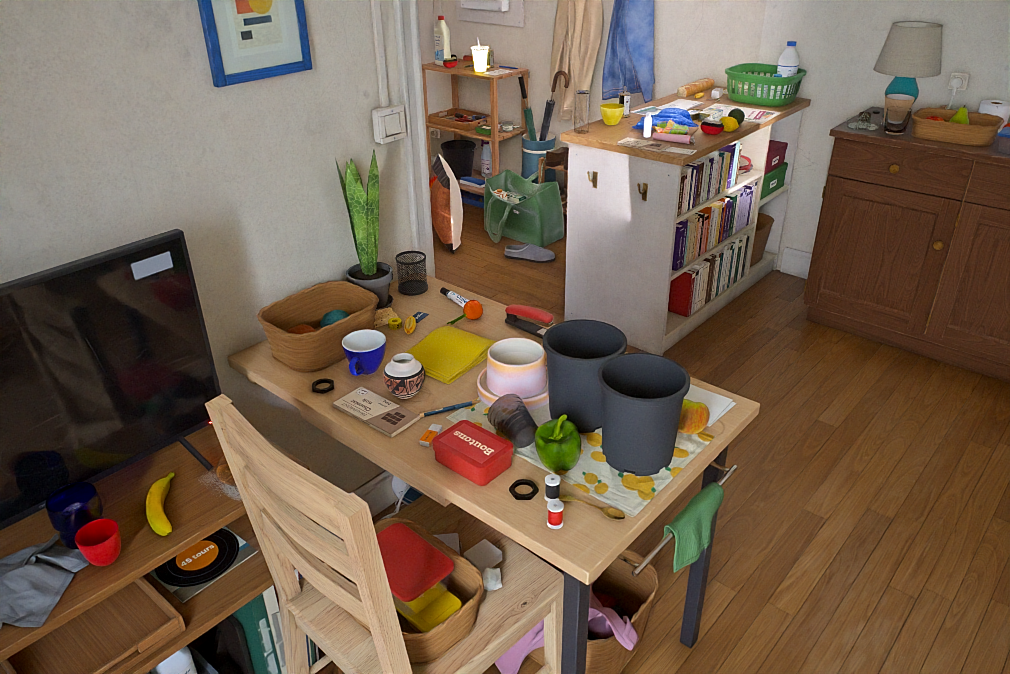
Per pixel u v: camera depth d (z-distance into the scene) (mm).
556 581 1601
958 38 3061
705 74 3806
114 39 1442
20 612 1283
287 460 1175
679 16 3780
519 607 1545
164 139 1572
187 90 1576
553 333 1576
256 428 1988
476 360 1797
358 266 2046
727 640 2012
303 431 2114
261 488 1328
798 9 3410
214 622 1558
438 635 1404
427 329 1948
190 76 1572
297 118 1790
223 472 1551
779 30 3497
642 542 2320
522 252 4083
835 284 3293
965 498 2460
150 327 1484
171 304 1502
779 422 2825
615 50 3990
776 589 2157
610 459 1459
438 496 1573
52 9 1351
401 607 1468
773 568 2221
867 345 3287
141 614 1554
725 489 2516
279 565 1519
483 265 4056
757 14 3533
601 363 1466
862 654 1968
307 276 1957
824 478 2555
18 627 1270
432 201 4161
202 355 1590
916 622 2051
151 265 1445
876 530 2345
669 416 1380
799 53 3478
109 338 1429
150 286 1457
